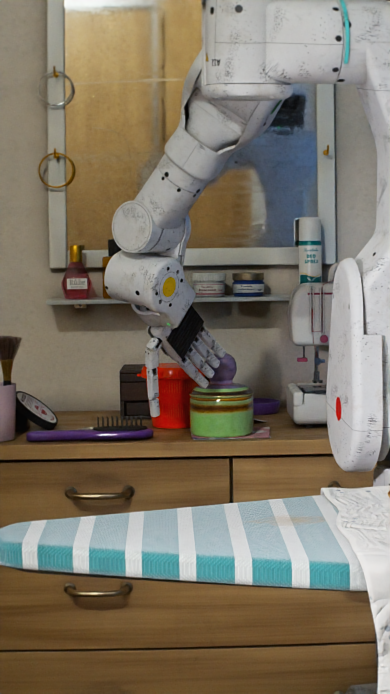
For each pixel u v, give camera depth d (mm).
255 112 1900
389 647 1234
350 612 2389
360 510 1464
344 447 1725
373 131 1713
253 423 2407
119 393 2786
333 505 1510
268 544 1323
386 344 1687
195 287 2695
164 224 2055
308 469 2358
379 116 1653
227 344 2789
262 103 1891
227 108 1934
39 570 1338
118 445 2323
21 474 2329
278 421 2574
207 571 1280
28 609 2354
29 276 2751
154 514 1472
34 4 2695
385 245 1685
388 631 1229
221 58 1633
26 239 2743
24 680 2366
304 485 2361
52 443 2329
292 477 2358
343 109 2754
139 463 2340
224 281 2775
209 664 2383
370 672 2402
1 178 2727
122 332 2773
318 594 2382
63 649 2366
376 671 2403
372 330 1680
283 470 2356
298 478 2359
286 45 1615
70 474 2334
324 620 2387
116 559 1306
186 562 1286
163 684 2382
